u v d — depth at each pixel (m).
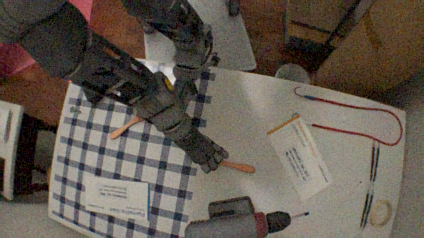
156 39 1.339
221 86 0.681
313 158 0.617
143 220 0.629
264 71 1.451
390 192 0.586
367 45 0.587
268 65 1.456
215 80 0.685
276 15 1.517
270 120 0.655
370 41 0.562
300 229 0.596
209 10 1.351
